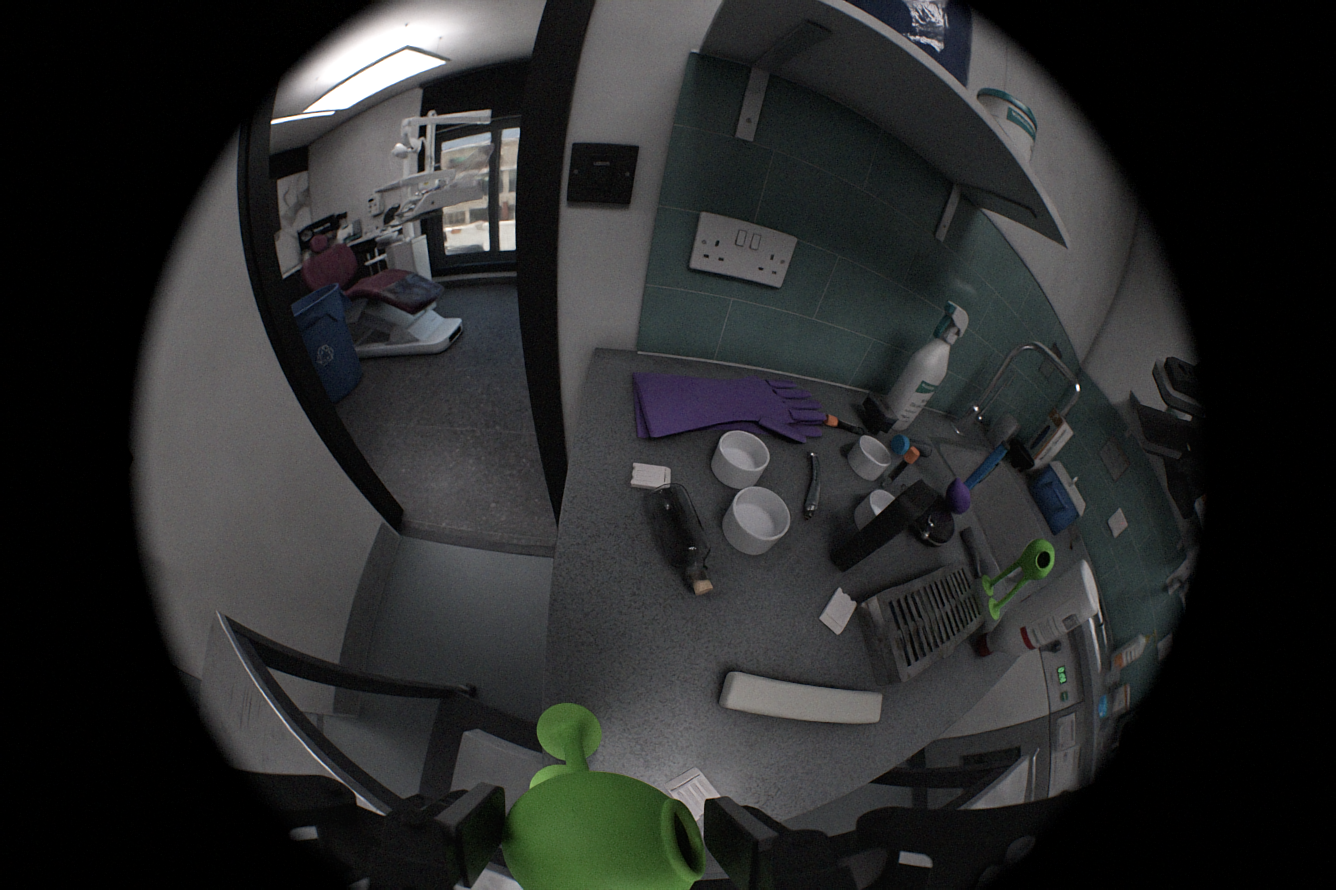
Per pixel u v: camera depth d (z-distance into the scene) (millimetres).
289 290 1332
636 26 116
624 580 251
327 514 574
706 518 308
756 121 227
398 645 721
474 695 704
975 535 352
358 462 780
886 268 376
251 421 263
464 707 542
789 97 194
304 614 389
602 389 419
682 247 372
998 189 142
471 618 894
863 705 171
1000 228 254
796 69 142
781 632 236
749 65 161
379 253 1910
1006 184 117
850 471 395
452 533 1094
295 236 1212
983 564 311
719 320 463
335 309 1119
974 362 505
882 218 313
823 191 298
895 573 290
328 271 1224
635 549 273
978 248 301
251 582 215
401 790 324
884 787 543
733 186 305
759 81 178
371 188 1555
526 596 1008
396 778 352
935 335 365
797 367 535
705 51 147
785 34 81
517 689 771
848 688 199
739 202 322
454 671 742
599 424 372
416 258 1755
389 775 345
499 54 814
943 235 302
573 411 594
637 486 319
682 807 52
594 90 193
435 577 951
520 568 1076
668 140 259
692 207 329
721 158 275
